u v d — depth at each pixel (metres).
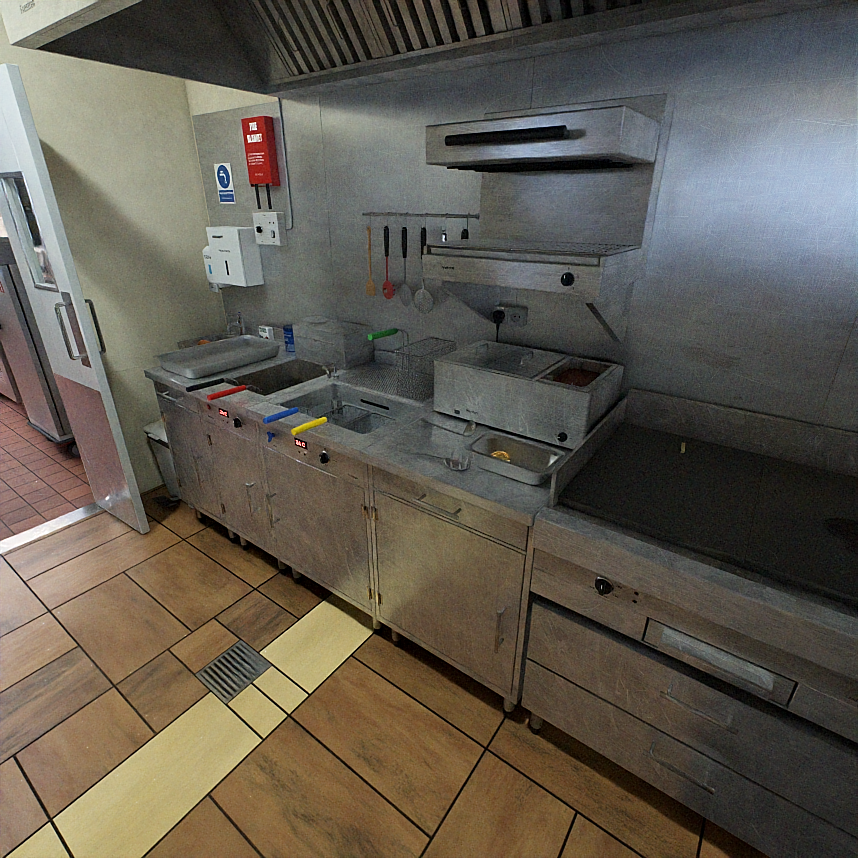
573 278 1.291
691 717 1.193
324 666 1.868
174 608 2.133
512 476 1.382
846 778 1.019
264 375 2.336
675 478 1.404
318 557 1.990
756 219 1.387
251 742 1.604
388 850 1.337
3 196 2.135
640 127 1.224
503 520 1.339
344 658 1.901
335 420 1.767
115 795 1.461
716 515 1.238
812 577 1.033
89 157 2.369
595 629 1.289
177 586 2.256
